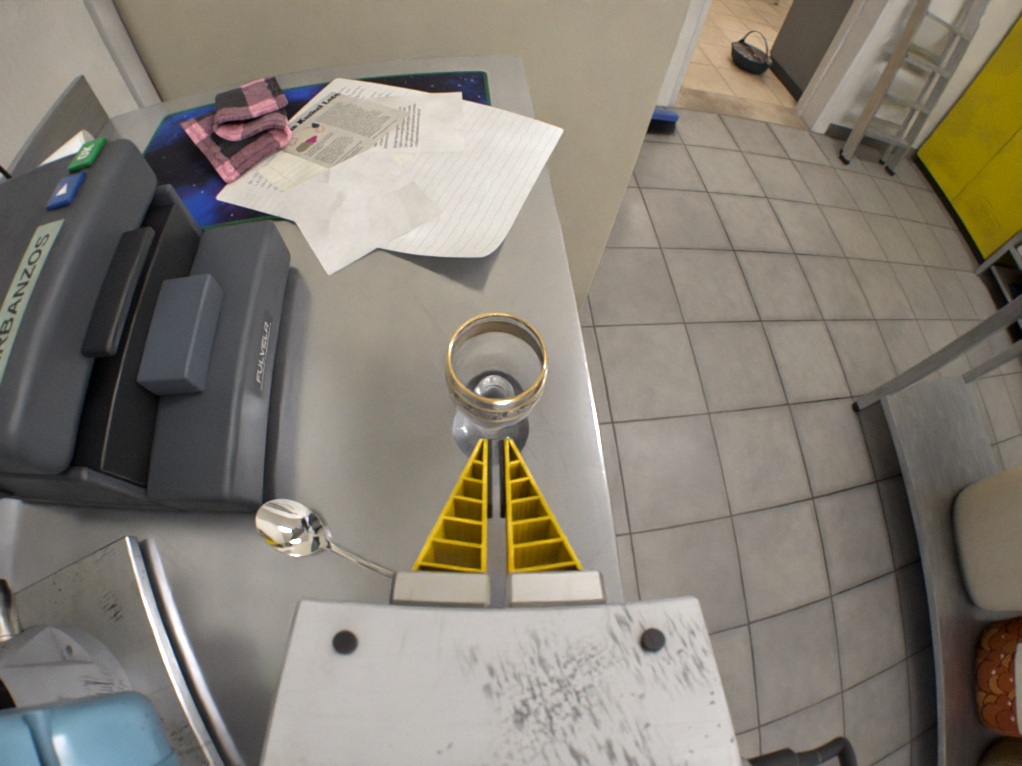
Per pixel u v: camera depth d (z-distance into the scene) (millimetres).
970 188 1623
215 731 197
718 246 1502
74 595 204
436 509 268
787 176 1730
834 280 1494
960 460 1043
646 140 1724
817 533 1101
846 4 1459
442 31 555
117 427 193
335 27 525
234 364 242
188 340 223
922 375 975
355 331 314
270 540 236
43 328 144
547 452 287
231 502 219
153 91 525
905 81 1538
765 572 1055
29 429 132
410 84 441
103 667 177
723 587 1039
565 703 85
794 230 1582
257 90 389
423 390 299
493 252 348
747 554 1075
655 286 1405
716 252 1489
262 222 287
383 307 323
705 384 1273
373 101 424
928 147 1843
